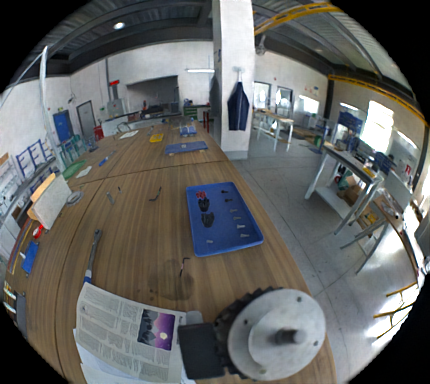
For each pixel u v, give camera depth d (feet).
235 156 8.841
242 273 1.051
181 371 0.428
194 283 0.996
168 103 25.542
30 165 6.169
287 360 0.173
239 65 5.167
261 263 1.107
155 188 1.973
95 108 13.801
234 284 0.982
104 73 10.842
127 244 1.253
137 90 21.932
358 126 13.344
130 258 1.137
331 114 18.882
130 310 0.767
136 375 0.321
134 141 4.042
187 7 4.958
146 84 21.605
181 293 0.928
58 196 1.566
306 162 9.204
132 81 13.188
